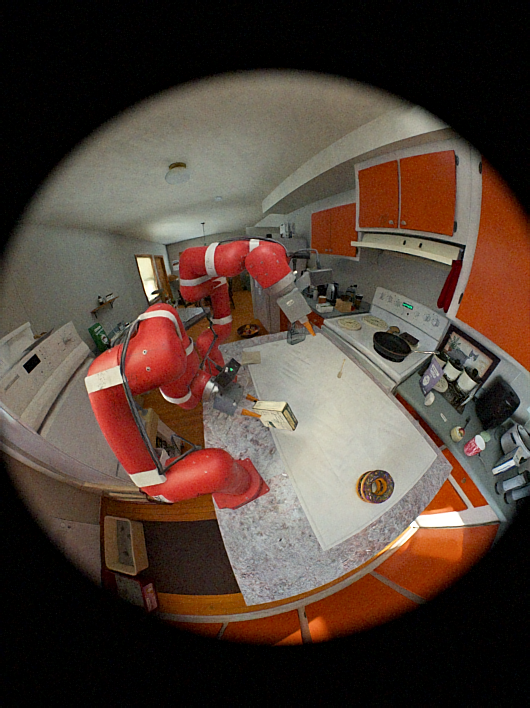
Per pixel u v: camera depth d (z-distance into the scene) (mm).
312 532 221
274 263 264
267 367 763
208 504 788
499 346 203
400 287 985
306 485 338
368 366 835
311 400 591
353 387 627
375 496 236
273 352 862
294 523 248
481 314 272
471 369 463
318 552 168
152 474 132
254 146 475
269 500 308
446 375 624
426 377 605
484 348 389
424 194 253
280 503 299
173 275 4612
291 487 337
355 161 414
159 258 3602
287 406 375
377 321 1158
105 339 1128
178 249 4287
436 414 487
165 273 4073
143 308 2554
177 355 171
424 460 301
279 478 362
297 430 491
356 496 284
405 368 699
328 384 653
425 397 586
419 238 522
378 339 911
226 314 542
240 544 195
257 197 1684
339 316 1324
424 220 352
